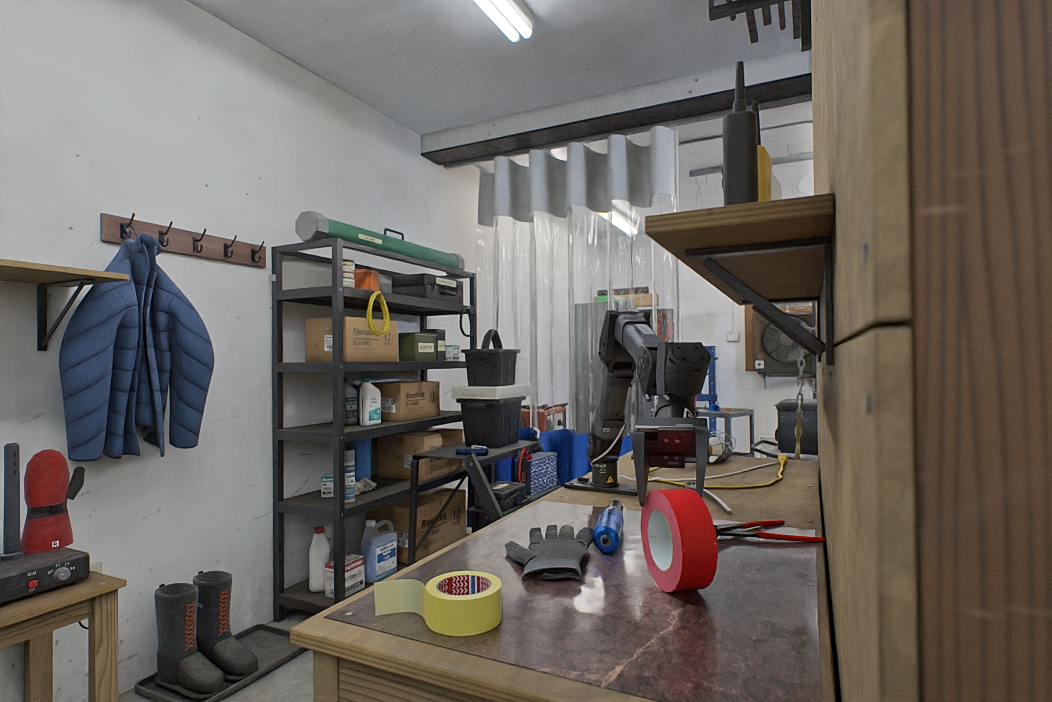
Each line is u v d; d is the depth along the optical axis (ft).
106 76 6.932
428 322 12.739
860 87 0.853
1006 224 0.671
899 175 0.718
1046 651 0.653
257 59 8.852
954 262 0.692
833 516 2.158
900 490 0.715
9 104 6.082
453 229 13.696
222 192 8.288
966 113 0.688
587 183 11.608
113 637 5.662
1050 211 0.653
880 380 0.725
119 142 7.052
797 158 14.037
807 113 11.696
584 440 11.372
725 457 5.729
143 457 7.252
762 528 3.422
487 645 2.045
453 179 13.728
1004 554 0.670
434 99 10.896
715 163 14.618
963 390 0.688
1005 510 0.670
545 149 12.097
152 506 7.342
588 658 1.948
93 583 5.644
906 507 0.712
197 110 7.965
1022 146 0.665
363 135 10.952
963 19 0.690
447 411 11.872
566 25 8.540
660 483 4.718
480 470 8.989
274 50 9.232
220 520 8.184
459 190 13.959
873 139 0.731
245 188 8.629
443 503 10.854
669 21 8.467
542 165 11.852
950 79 0.695
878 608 0.731
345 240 8.536
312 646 2.152
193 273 7.878
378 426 9.195
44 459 5.793
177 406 7.217
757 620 2.218
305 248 8.662
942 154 0.698
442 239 13.276
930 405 0.702
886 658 0.721
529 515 3.766
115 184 7.005
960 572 0.688
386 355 9.611
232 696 6.895
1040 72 0.658
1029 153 0.662
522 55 9.364
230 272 8.384
